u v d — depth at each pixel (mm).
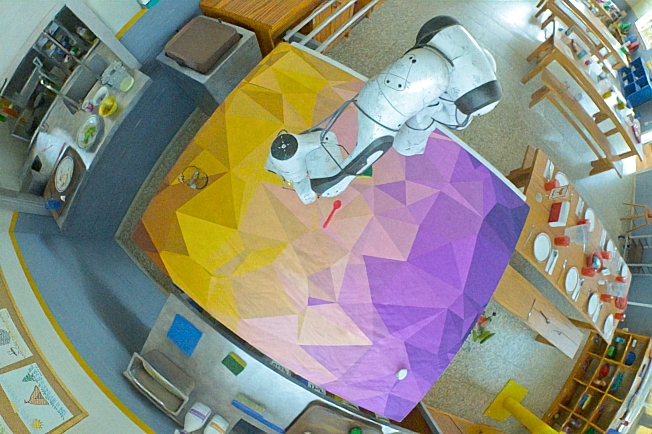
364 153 463
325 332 898
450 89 378
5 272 507
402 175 985
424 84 336
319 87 1032
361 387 865
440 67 319
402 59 343
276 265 929
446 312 914
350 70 1052
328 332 898
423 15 2208
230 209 953
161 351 870
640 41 1693
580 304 1082
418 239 953
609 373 1235
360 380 870
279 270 926
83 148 954
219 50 1053
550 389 1650
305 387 887
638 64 1814
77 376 539
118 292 1256
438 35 330
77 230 1278
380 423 853
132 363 721
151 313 1362
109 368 726
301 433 829
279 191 966
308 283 922
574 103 1634
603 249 1123
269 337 889
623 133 1391
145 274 1705
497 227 966
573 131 2083
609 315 1048
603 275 1111
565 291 1095
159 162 1874
